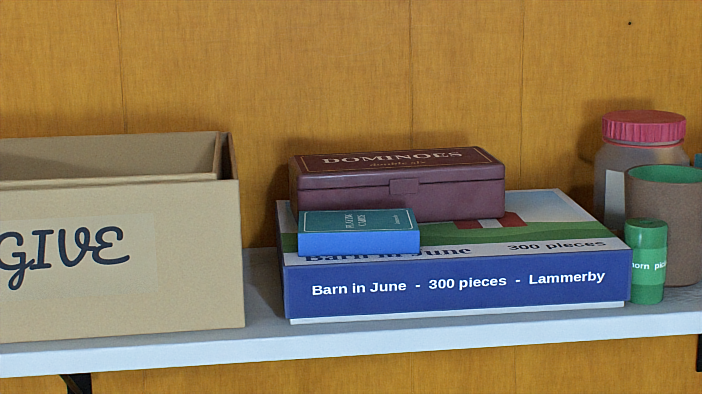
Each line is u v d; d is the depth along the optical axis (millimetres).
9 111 900
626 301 802
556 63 946
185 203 735
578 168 973
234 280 753
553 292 777
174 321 755
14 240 724
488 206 856
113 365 735
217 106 920
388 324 765
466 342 762
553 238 805
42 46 890
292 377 990
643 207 819
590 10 938
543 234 816
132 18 893
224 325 760
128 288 744
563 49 944
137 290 745
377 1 914
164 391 979
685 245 817
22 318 739
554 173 971
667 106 968
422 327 758
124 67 902
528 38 938
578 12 937
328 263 757
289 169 885
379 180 836
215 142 891
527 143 961
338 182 832
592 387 1030
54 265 732
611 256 774
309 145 938
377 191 838
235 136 928
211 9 899
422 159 870
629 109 965
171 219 736
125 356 734
